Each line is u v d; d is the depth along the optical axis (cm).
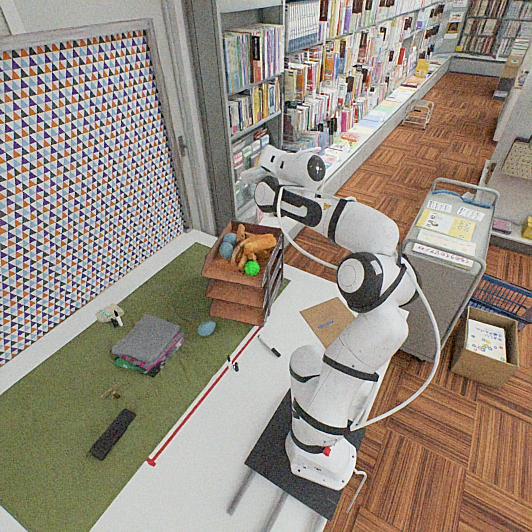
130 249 167.7
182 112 241.9
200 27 210.7
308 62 304.6
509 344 226.7
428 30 670.8
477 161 477.7
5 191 113.1
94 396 122.5
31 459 106.8
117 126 139.8
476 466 186.7
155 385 125.8
